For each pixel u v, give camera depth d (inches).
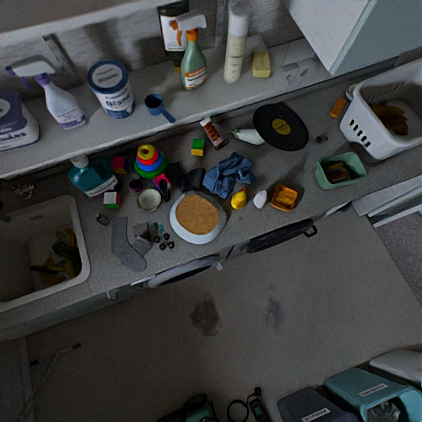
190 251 44.50
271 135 48.54
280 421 66.06
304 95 54.71
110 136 32.15
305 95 54.71
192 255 44.28
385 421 54.89
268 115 50.81
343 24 26.57
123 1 19.19
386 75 45.37
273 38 39.64
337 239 80.73
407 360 62.60
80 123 32.39
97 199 47.40
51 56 30.71
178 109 33.33
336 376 67.77
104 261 44.10
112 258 44.25
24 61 24.53
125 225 45.92
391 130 51.61
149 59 35.43
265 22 36.67
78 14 18.80
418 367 57.96
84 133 32.33
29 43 28.77
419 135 51.15
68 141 31.99
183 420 60.41
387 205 73.96
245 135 49.40
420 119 52.32
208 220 44.33
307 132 51.44
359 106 44.88
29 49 29.29
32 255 53.72
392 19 25.53
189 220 44.44
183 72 31.81
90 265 43.89
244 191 44.76
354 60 29.02
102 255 44.43
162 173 46.81
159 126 32.65
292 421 55.52
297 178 48.64
